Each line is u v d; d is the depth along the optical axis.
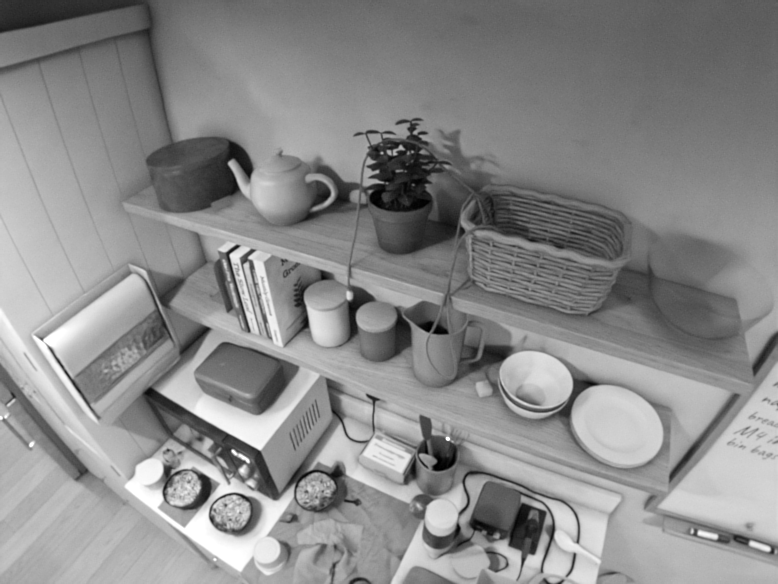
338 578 1.050
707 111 0.553
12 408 1.678
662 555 1.209
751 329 0.698
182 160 0.896
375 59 0.748
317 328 1.016
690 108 0.563
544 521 1.157
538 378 0.923
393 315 0.974
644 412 0.848
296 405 1.194
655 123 0.601
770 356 0.684
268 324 1.037
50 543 1.809
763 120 0.517
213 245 1.300
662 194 0.656
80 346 0.927
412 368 0.998
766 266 0.627
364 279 0.764
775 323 0.667
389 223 0.742
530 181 0.754
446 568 1.073
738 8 0.456
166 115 1.070
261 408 1.152
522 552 0.984
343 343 1.062
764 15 0.446
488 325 0.990
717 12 0.472
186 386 1.238
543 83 0.648
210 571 1.808
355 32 0.732
